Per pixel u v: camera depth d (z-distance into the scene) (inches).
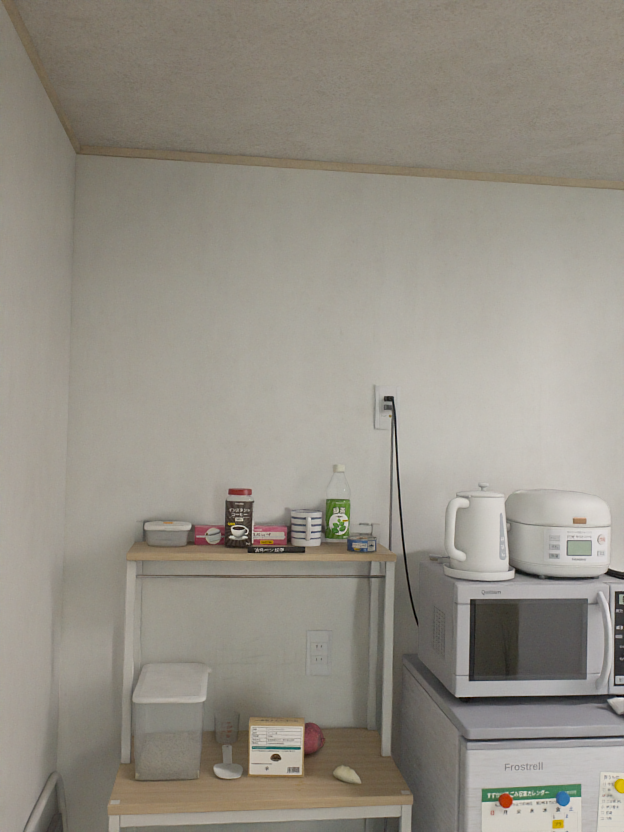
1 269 55.39
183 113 73.72
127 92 69.46
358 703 85.09
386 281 86.56
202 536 80.22
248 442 84.26
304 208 85.61
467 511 70.04
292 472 84.78
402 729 82.95
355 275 86.14
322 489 85.14
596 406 89.26
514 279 88.40
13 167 57.88
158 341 83.33
